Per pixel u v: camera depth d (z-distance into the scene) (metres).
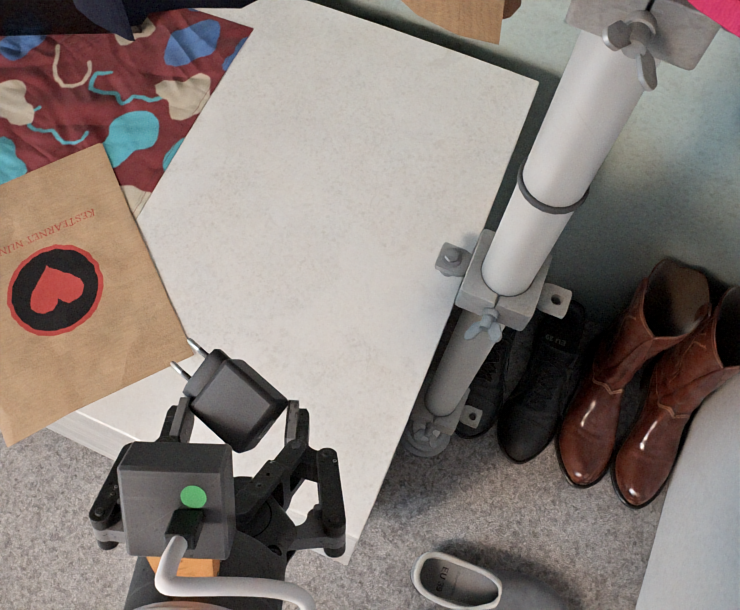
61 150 0.693
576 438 1.148
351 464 0.593
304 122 0.719
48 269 0.642
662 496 1.162
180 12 0.767
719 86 0.722
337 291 0.651
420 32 0.831
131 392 0.606
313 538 0.372
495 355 1.155
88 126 0.705
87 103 0.715
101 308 0.632
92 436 0.781
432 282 0.660
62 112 0.710
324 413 0.608
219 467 0.273
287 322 0.638
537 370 1.145
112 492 0.381
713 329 0.962
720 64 0.698
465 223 0.685
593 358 1.173
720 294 1.044
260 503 0.377
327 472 0.401
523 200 0.496
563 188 0.459
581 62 0.371
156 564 0.291
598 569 1.113
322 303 0.646
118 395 0.604
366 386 0.619
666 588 1.010
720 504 0.952
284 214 0.678
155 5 0.228
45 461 1.130
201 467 0.273
